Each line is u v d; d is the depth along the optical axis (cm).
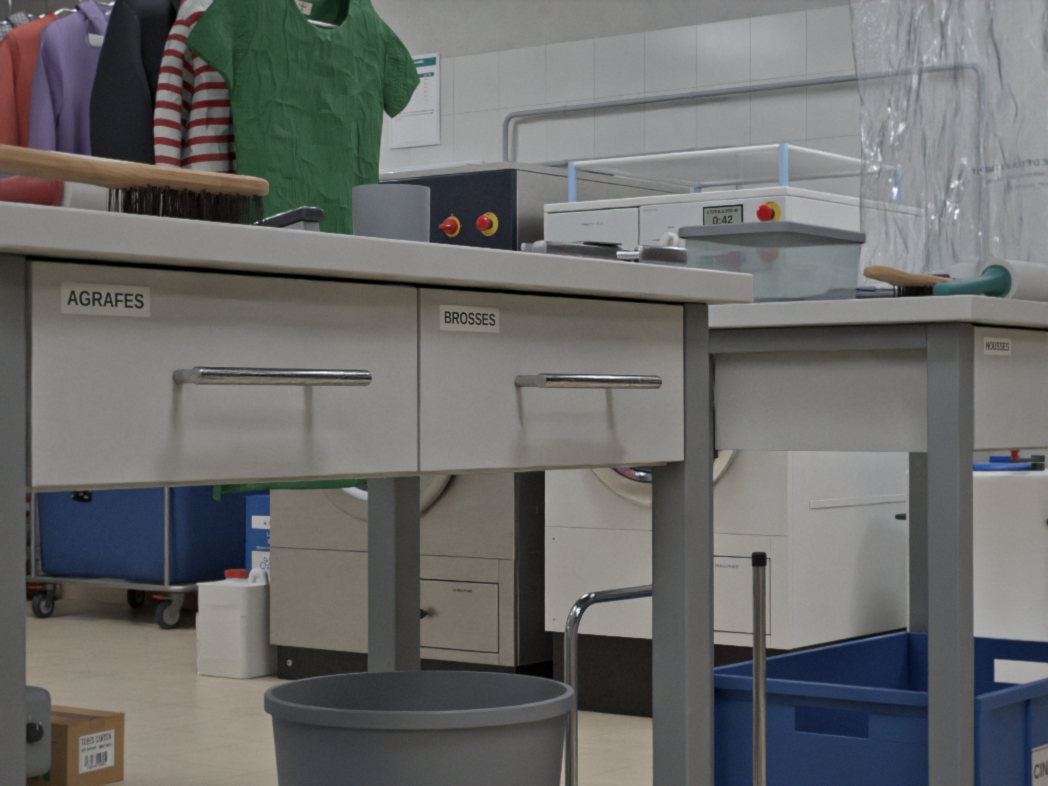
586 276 173.0
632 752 468.3
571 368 176.3
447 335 163.1
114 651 665.5
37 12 860.2
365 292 155.4
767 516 497.8
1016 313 241.9
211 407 142.6
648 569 518.2
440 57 730.7
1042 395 255.1
